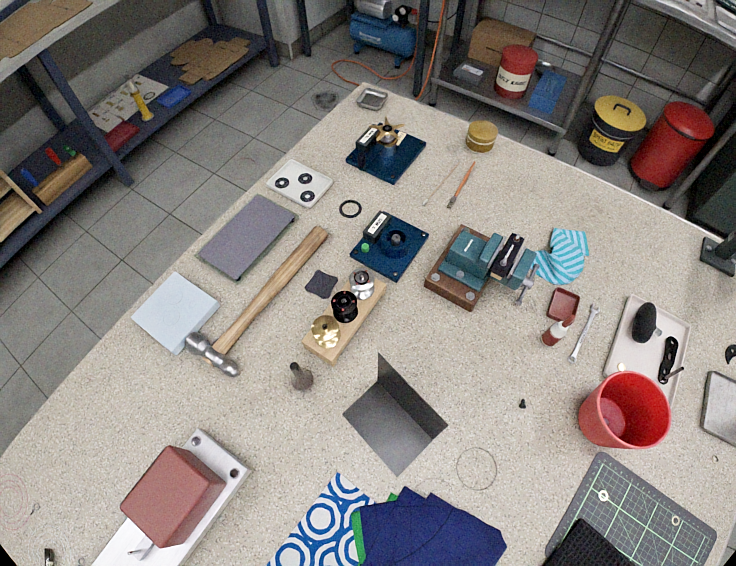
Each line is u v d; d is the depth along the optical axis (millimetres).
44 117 1831
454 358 631
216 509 505
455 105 2165
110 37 1924
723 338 635
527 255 609
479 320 663
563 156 1963
